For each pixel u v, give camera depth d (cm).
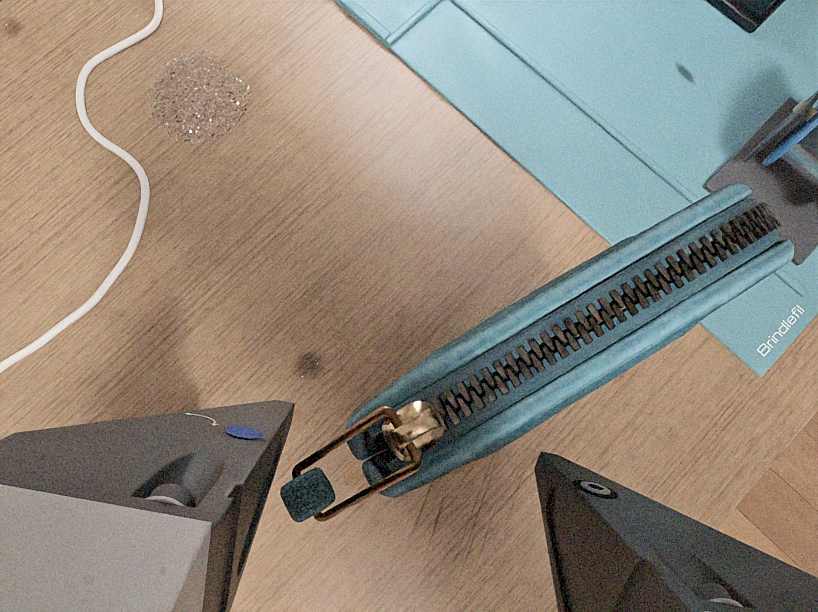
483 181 30.7
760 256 10.3
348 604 26.5
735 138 30.7
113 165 31.1
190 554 5.8
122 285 29.7
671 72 31.5
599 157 30.6
